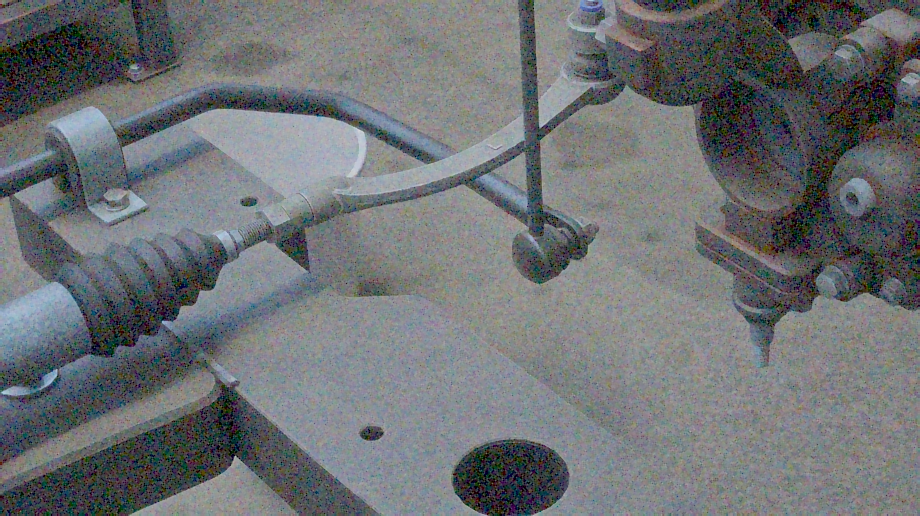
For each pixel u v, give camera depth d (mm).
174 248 1100
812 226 1208
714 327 2303
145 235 1224
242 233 1134
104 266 1077
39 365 1058
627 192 2545
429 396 1079
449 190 2573
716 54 1082
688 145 2628
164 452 1090
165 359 1120
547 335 2309
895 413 2159
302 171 2362
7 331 1049
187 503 2106
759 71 1157
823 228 1200
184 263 1098
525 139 1156
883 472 2082
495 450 1051
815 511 2040
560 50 2857
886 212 1113
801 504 2050
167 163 1292
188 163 1290
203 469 1111
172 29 2979
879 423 2147
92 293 1066
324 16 2984
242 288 1172
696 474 2097
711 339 2284
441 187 1172
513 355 2282
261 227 1140
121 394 1097
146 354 1125
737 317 2316
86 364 1121
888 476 2077
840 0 1218
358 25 2955
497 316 2345
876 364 2230
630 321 2321
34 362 1054
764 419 2163
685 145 2629
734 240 1238
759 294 1250
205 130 2328
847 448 2116
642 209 2511
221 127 2335
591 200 2535
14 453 1061
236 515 2087
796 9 1248
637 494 1005
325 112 1317
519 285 2393
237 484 2127
